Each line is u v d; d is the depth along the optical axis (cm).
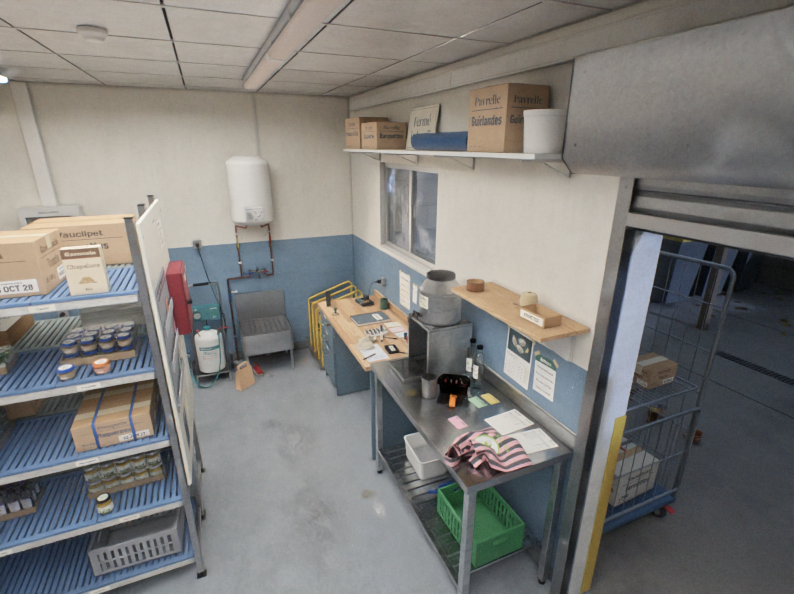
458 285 260.1
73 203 373.5
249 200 392.6
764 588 231.2
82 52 230.5
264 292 462.7
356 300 415.0
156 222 225.6
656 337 534.6
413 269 346.2
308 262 472.9
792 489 298.1
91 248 172.1
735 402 399.3
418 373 267.1
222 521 271.4
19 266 169.2
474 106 197.0
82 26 178.0
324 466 318.1
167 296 223.2
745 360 476.9
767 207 117.7
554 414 214.0
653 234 163.4
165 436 206.3
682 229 136.9
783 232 115.0
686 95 105.5
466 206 262.7
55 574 221.8
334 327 365.8
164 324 198.0
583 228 182.0
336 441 345.0
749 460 325.5
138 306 237.7
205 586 231.4
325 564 243.7
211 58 245.3
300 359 477.0
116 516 207.4
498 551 220.8
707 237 130.2
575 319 192.9
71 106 352.9
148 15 164.0
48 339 222.2
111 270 209.9
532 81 198.0
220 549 252.6
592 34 160.4
